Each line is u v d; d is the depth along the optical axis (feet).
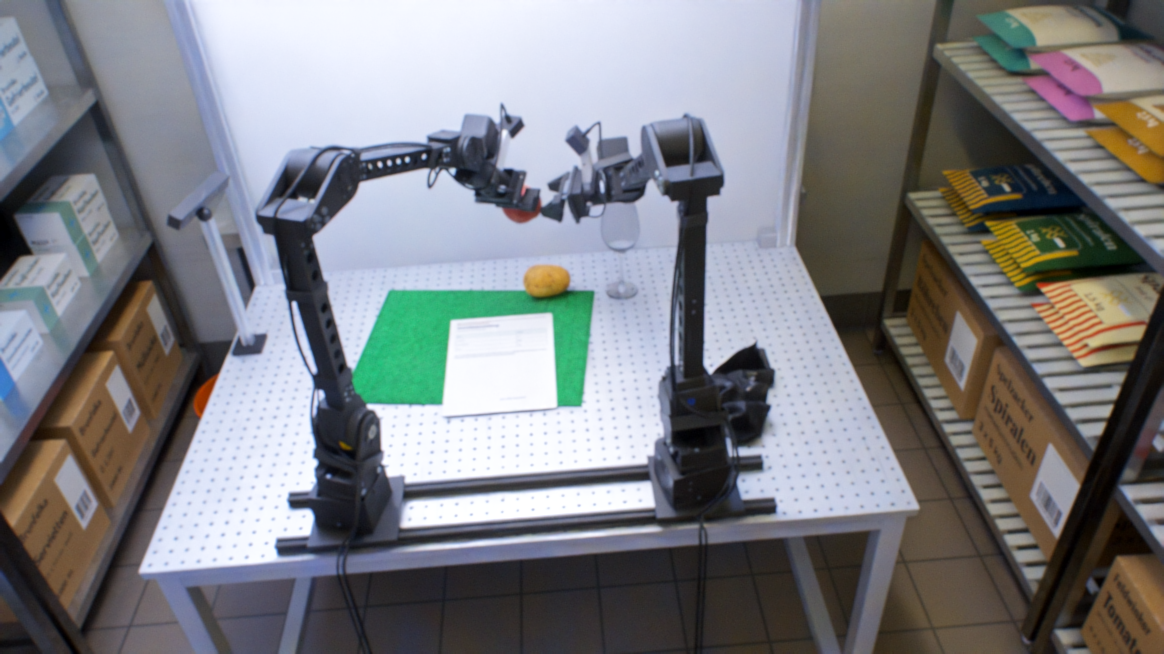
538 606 7.477
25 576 6.413
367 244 6.635
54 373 6.968
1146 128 5.616
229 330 9.730
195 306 9.515
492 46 5.811
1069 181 5.884
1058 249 7.101
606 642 7.177
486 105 6.049
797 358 5.693
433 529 4.633
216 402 5.604
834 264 9.732
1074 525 6.117
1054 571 6.423
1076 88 6.218
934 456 8.638
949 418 8.295
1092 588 6.792
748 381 5.355
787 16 5.822
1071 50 6.602
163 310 9.159
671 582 7.610
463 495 4.888
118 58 7.900
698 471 4.536
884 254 9.696
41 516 6.757
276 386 5.703
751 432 5.143
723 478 4.609
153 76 8.016
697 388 4.402
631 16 5.755
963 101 8.678
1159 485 5.565
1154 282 6.664
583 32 5.796
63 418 7.343
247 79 5.833
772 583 7.556
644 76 6.001
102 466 7.702
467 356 5.831
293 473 5.079
